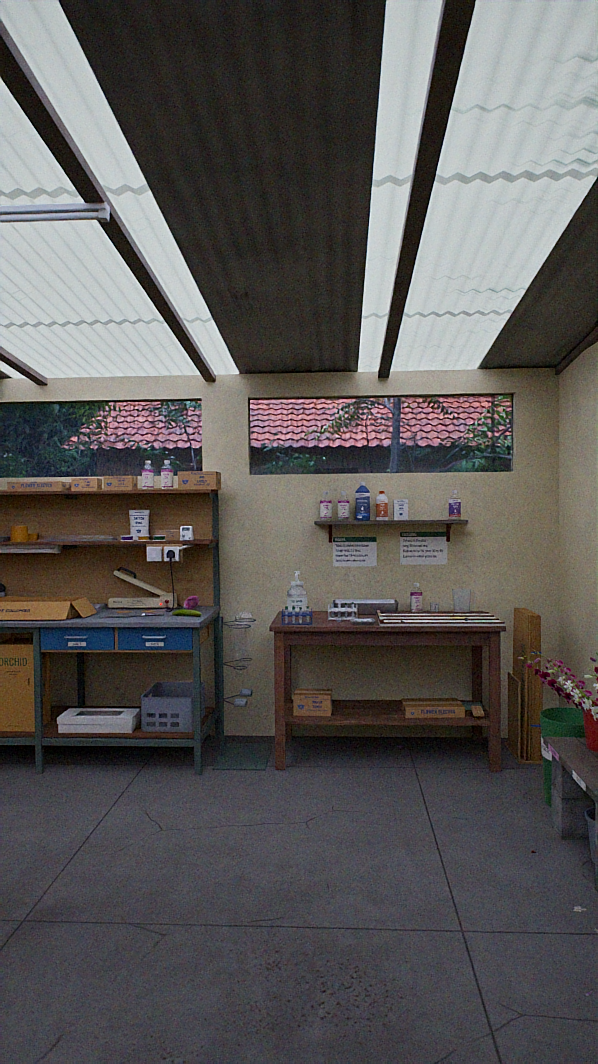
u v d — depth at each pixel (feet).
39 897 8.655
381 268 10.026
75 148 6.960
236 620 14.882
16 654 13.034
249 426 14.960
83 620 12.793
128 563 14.742
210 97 6.496
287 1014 6.591
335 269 9.943
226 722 14.952
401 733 14.756
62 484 14.121
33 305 11.293
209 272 10.103
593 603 12.523
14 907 8.438
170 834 10.332
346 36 5.781
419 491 14.601
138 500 14.694
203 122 6.768
